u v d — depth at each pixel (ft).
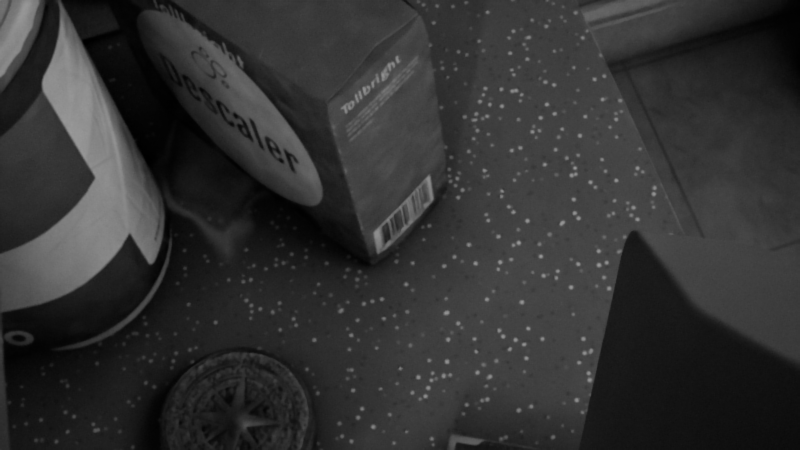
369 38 1.558
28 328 1.787
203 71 1.754
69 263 1.682
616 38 5.507
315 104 1.534
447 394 1.800
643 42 5.593
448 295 1.878
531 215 1.930
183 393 1.786
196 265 1.951
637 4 5.348
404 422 1.786
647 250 0.314
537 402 1.778
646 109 5.520
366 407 1.803
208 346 1.879
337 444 1.780
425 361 1.829
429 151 1.812
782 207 5.202
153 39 1.817
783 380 0.231
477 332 1.843
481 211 1.943
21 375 1.887
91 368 1.881
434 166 1.858
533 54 2.080
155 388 1.853
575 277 1.870
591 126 1.998
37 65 1.424
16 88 1.400
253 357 1.803
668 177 5.336
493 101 2.042
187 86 1.872
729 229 5.180
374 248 1.866
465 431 1.769
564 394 1.780
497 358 1.819
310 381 1.833
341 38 1.563
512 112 2.028
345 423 1.794
